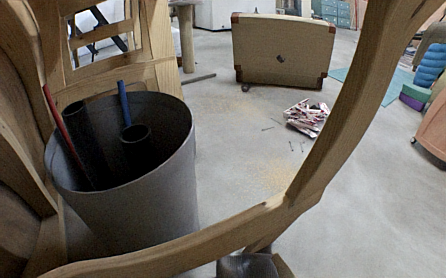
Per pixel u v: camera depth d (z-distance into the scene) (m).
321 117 0.991
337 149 0.198
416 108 1.087
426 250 0.409
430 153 0.727
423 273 0.372
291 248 0.512
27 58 0.562
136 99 0.491
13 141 0.377
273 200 0.265
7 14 0.487
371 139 0.871
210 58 1.869
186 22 1.297
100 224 0.288
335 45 2.483
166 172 0.292
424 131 0.706
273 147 0.869
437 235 0.438
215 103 1.184
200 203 0.662
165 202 0.321
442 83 1.112
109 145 0.517
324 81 1.423
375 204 0.573
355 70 0.137
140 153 0.380
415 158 0.712
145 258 0.200
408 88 1.108
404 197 0.555
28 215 0.436
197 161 0.820
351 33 3.930
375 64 0.122
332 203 0.620
